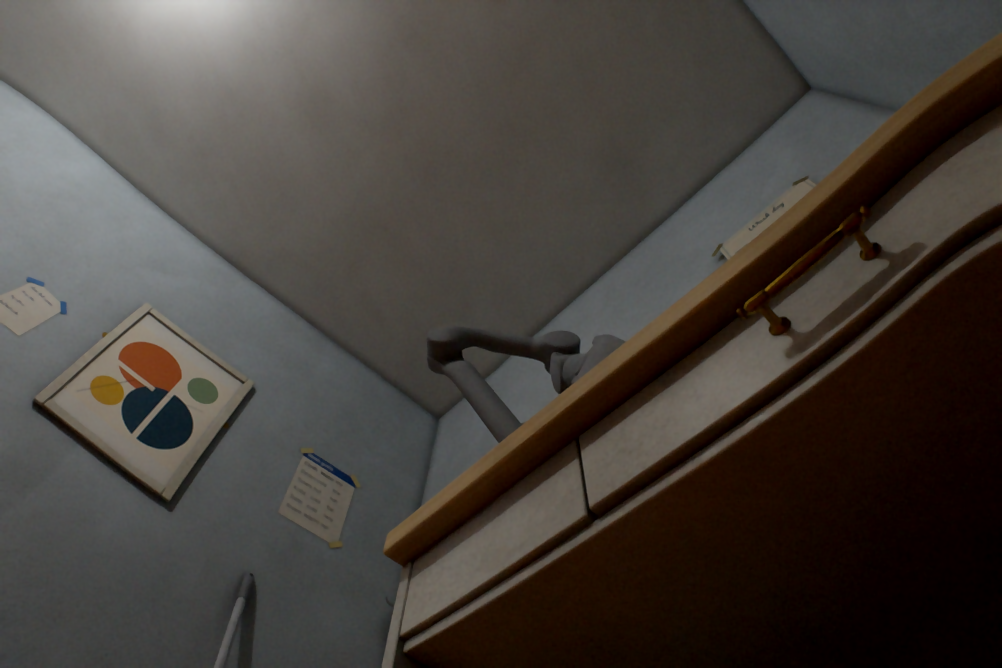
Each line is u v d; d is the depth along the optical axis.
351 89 1.895
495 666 0.554
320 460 1.868
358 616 1.566
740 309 0.426
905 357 0.364
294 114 1.942
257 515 1.560
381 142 1.972
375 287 2.238
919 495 0.424
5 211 1.552
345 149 1.990
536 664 0.549
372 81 1.879
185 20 1.798
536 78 1.849
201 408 1.653
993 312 0.344
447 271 2.188
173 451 1.486
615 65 1.817
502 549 0.528
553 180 2.002
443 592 0.557
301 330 2.261
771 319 0.424
